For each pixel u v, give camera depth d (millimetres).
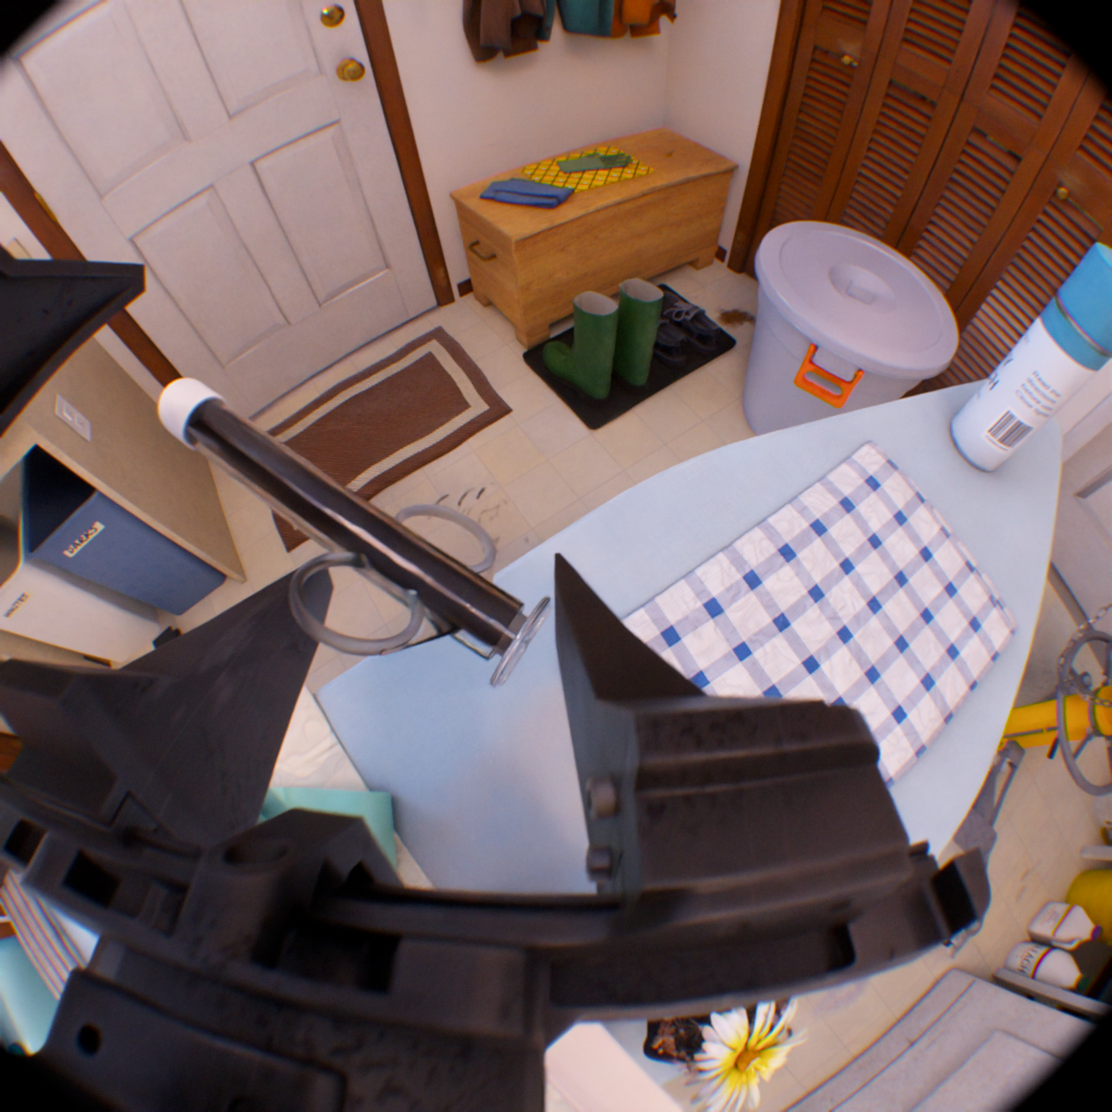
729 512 368
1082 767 938
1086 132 413
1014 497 356
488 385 1547
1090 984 611
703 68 1156
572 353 1408
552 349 1528
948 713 289
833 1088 674
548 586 356
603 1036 107
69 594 949
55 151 562
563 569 114
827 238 1033
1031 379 269
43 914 248
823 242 1027
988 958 779
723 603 337
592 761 79
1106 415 739
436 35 881
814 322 905
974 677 296
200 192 908
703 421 1463
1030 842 892
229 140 842
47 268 86
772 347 1102
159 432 1220
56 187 628
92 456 799
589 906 55
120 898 50
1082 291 194
